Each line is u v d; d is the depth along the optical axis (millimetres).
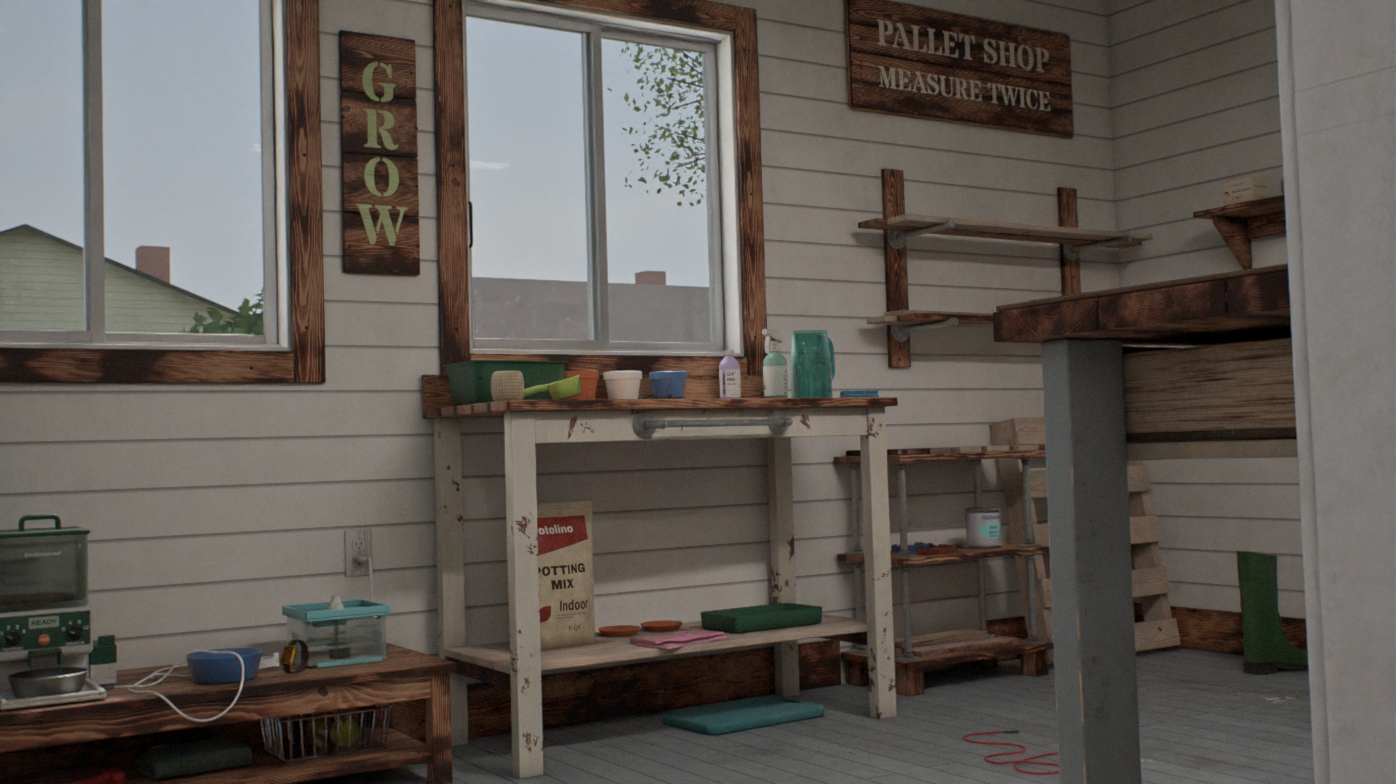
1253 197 4425
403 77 3630
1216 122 4708
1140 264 4980
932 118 4609
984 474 4661
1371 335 792
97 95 3296
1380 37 787
